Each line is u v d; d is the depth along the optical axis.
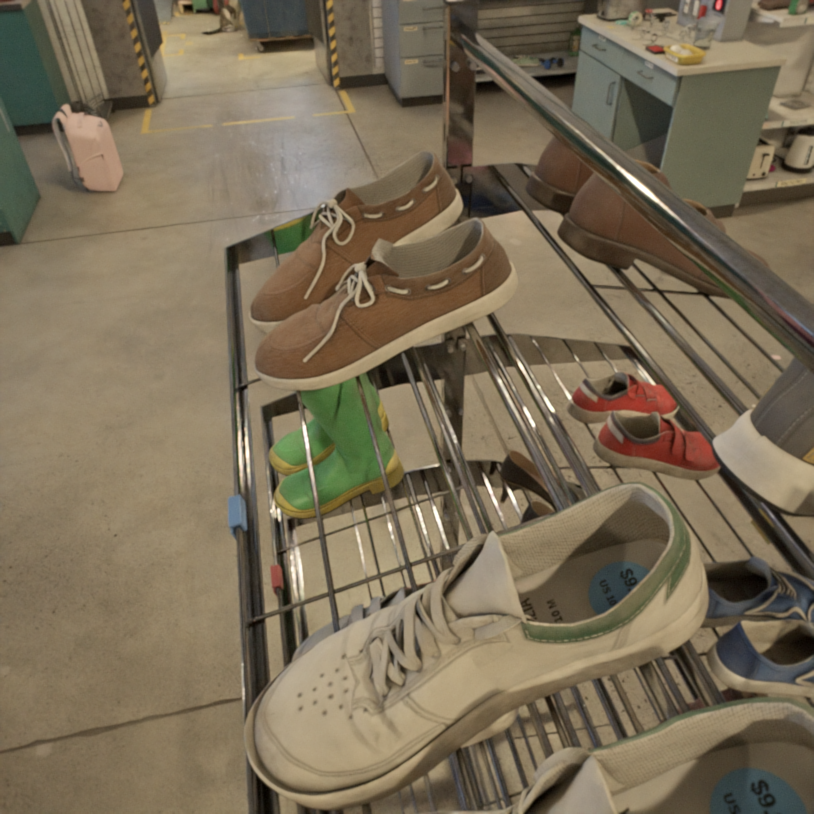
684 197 3.824
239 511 0.576
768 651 0.740
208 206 4.285
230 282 0.880
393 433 2.687
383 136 5.123
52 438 2.715
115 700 1.903
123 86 5.629
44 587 2.189
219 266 3.713
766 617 0.772
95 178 4.415
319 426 0.987
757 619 0.773
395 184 0.807
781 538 0.913
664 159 3.643
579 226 0.716
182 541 2.314
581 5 5.999
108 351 3.148
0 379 3.010
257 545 0.575
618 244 0.717
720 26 3.637
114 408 2.843
